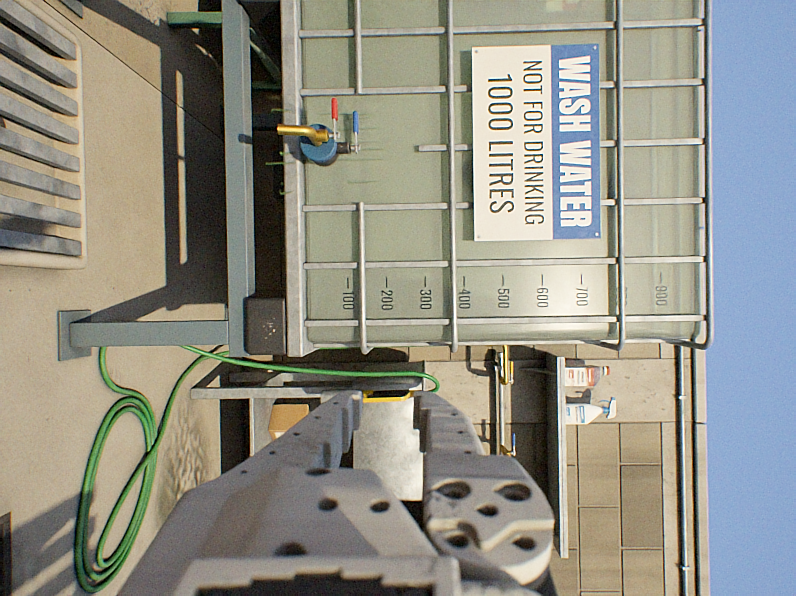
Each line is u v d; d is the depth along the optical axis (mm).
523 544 82
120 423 1567
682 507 2551
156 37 1822
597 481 2580
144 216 1718
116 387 1516
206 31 2246
